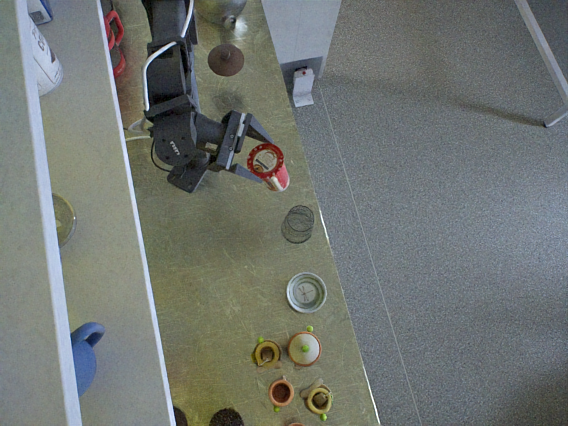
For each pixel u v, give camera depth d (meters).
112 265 0.584
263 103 1.279
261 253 1.167
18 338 0.273
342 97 2.314
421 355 2.004
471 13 2.498
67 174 0.611
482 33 2.468
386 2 2.482
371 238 2.130
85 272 0.579
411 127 2.293
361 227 2.141
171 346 1.095
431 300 2.071
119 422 0.537
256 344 1.099
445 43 2.437
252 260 1.161
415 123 2.301
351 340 1.124
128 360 0.555
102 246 0.589
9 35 0.326
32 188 0.298
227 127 0.799
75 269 0.580
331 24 1.934
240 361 1.095
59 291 0.291
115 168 0.618
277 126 1.263
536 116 2.354
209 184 1.207
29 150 0.304
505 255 2.148
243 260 1.160
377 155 2.242
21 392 0.266
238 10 1.278
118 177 0.615
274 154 0.882
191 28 0.921
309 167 2.203
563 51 2.470
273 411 1.071
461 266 2.121
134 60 1.289
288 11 1.790
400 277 2.090
